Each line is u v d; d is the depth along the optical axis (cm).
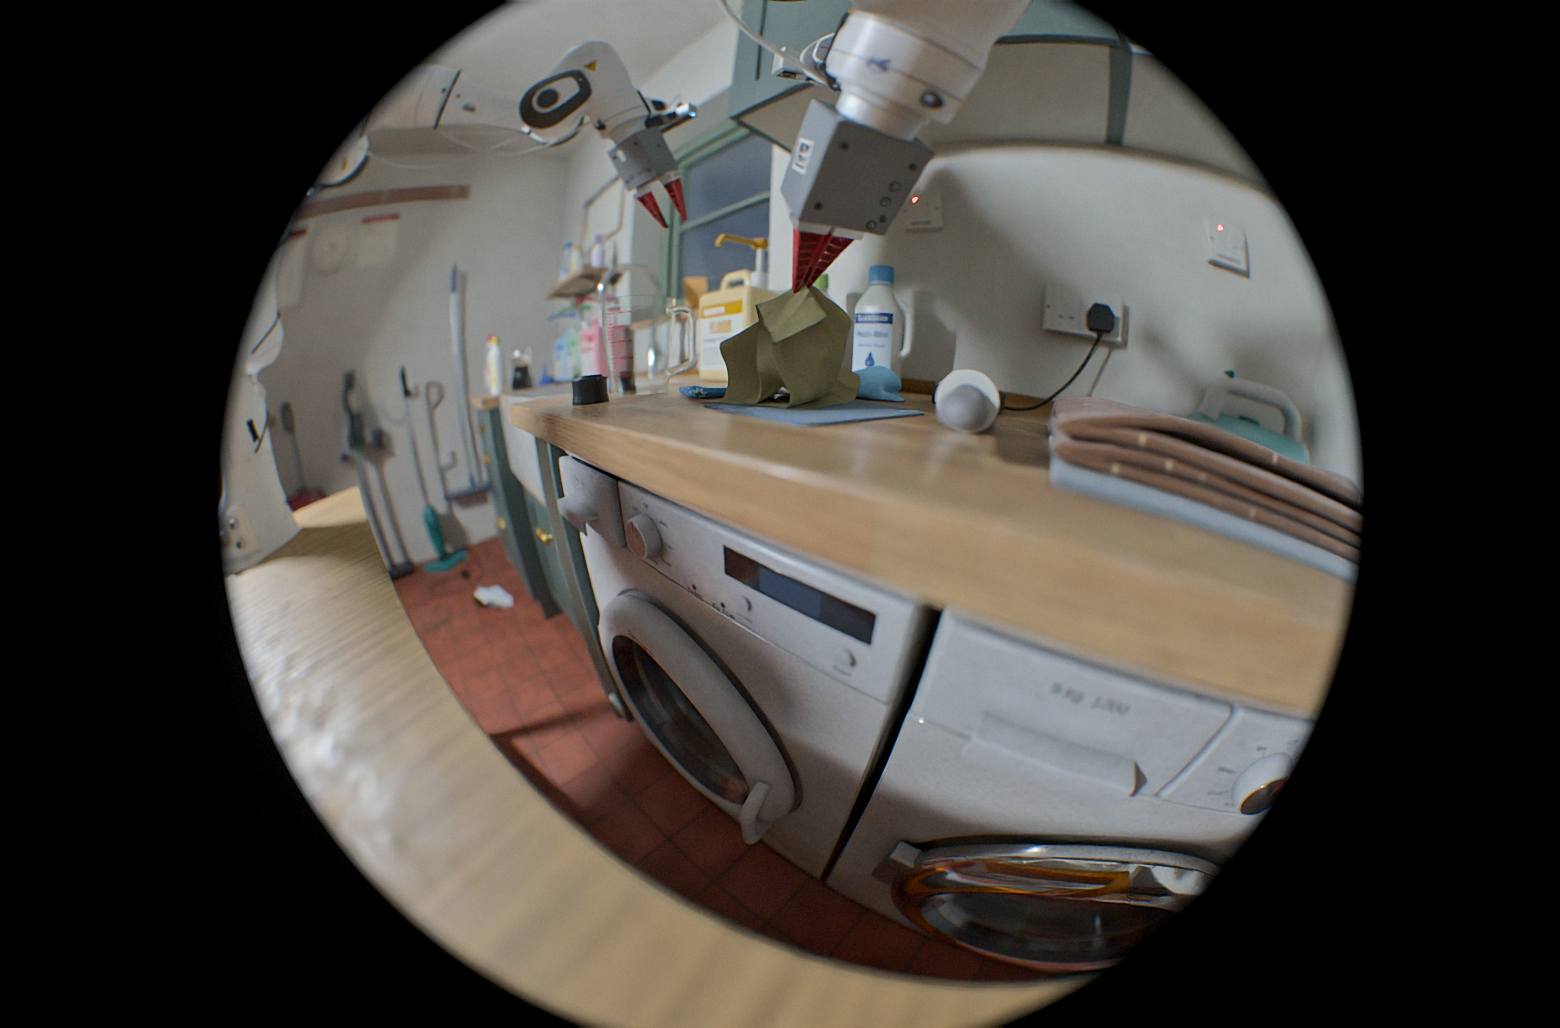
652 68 82.1
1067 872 13.2
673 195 45.2
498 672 95.2
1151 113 16.0
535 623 123.3
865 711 26.8
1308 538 6.0
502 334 163.1
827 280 67.9
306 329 60.8
